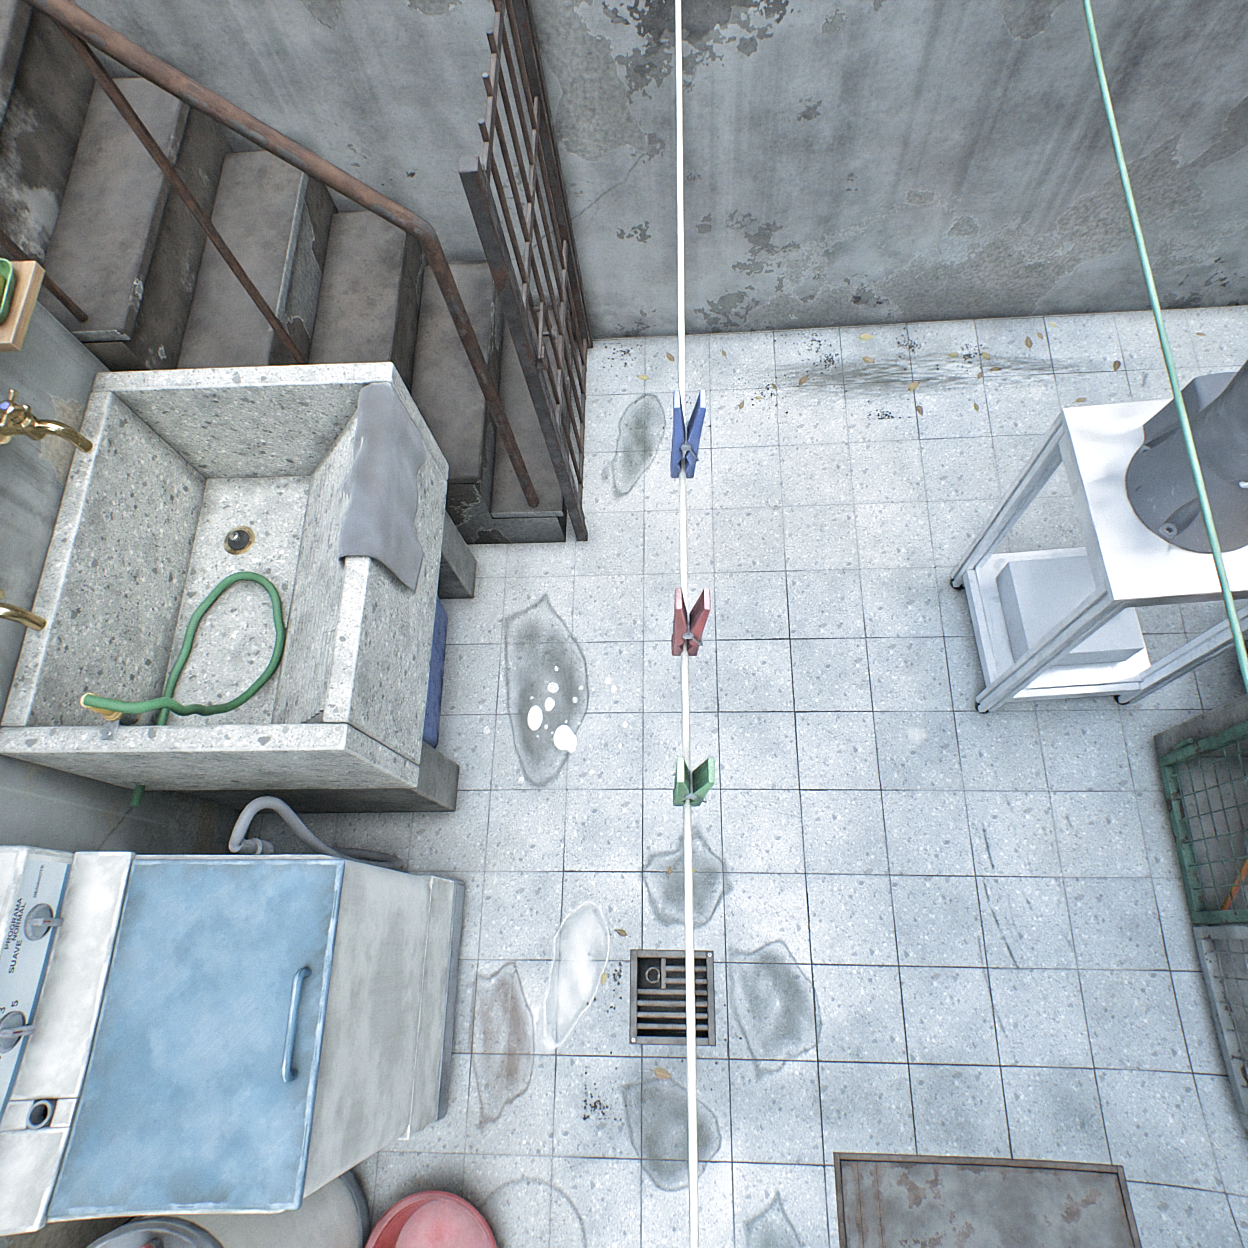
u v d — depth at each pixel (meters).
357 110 2.011
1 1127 1.323
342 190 1.359
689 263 2.442
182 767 1.564
